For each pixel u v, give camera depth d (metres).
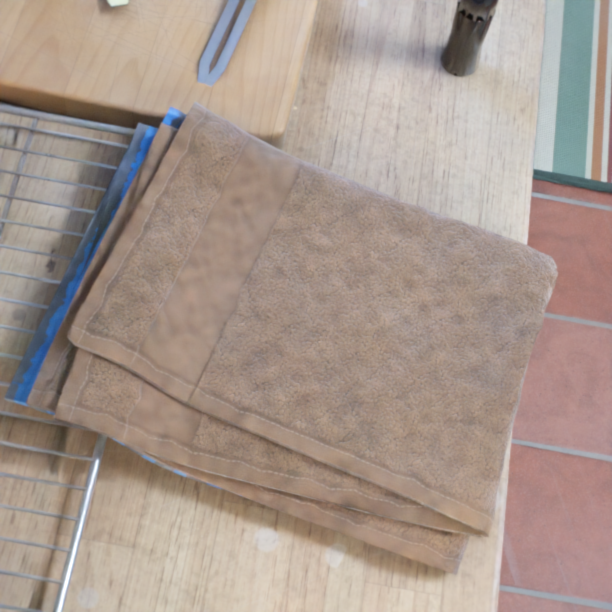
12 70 0.709
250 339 0.631
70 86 0.708
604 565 1.572
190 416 0.611
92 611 0.590
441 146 0.740
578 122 1.900
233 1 0.741
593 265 1.785
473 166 0.736
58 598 0.574
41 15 0.730
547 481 1.618
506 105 0.760
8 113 0.702
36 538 0.604
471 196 0.725
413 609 0.605
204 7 0.745
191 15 0.741
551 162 1.858
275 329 0.635
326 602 0.603
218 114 0.708
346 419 0.615
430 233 0.671
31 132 0.697
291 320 0.638
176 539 0.610
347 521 0.605
